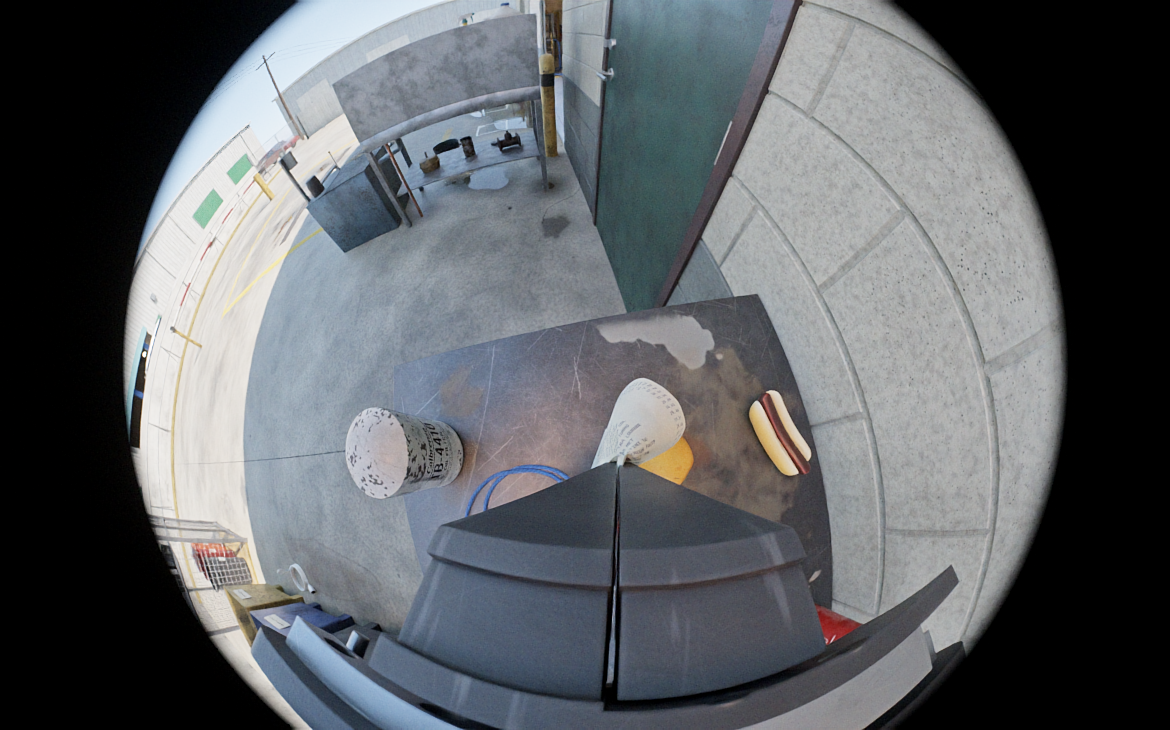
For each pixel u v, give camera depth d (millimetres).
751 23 125
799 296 351
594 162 1269
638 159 760
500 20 481
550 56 1036
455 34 476
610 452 145
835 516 298
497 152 1503
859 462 260
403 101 732
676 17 230
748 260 453
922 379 154
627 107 671
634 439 116
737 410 371
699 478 336
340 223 1285
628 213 1016
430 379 364
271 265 1569
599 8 416
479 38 554
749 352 404
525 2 1755
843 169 183
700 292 669
